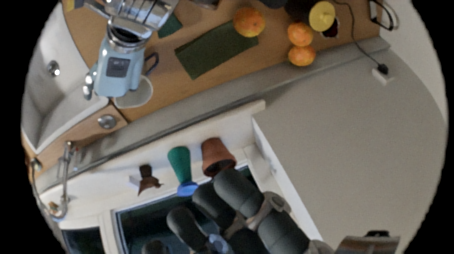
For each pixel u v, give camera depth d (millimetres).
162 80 562
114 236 550
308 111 574
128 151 586
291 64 672
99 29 359
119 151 564
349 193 402
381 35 753
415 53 543
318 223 377
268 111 598
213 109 595
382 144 456
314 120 551
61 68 521
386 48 703
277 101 617
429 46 375
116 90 268
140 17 141
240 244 79
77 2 118
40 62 406
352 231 340
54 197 503
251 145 724
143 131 586
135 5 128
